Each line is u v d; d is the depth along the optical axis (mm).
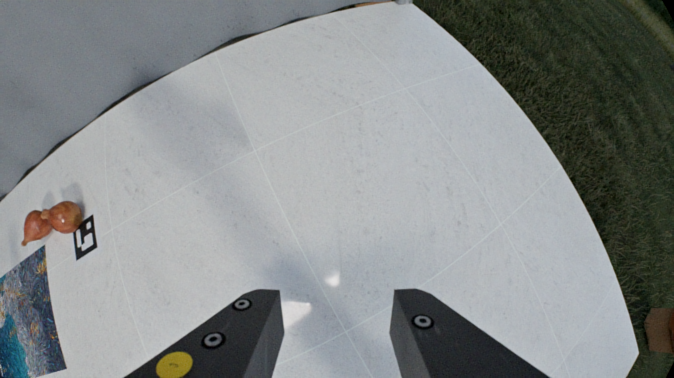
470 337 58
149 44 274
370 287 239
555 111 1284
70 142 294
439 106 319
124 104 318
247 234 254
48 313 198
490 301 232
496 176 285
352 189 274
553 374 192
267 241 253
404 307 78
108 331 204
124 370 190
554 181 286
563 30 1810
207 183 273
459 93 331
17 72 154
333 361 212
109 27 214
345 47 355
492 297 233
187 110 310
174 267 238
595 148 1189
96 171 276
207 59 347
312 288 238
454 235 258
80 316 205
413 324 68
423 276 243
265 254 248
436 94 327
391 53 354
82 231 244
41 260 223
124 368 191
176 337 212
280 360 211
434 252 251
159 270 236
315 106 312
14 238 229
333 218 263
